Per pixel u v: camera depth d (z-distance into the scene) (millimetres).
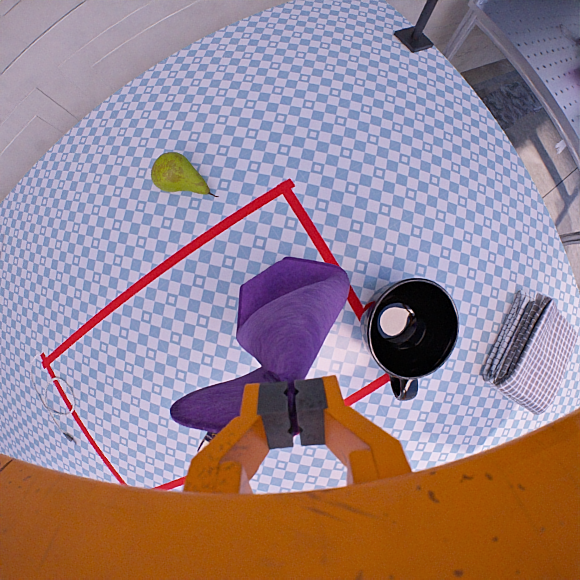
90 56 355
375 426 65
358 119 393
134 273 407
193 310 404
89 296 410
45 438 419
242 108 399
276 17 395
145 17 347
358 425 66
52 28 254
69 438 408
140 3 313
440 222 390
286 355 113
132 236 407
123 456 412
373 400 396
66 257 412
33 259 415
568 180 1231
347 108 393
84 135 410
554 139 1231
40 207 414
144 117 405
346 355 397
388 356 364
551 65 493
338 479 399
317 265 395
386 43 389
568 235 730
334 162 395
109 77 429
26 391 419
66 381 414
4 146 379
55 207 412
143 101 405
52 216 413
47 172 413
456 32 656
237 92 399
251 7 440
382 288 327
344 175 395
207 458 60
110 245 408
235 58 399
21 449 423
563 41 486
